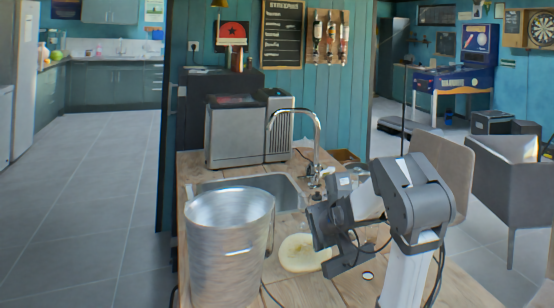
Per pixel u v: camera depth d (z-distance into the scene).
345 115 3.416
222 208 0.957
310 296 0.878
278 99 1.694
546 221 2.548
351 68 3.437
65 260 2.376
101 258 2.415
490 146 3.094
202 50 2.862
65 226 2.758
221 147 1.586
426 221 0.544
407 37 8.597
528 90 5.703
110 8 6.261
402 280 0.571
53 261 2.361
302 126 3.232
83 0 6.092
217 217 0.949
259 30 3.055
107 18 6.244
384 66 8.686
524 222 2.517
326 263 0.783
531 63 5.679
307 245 1.063
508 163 2.551
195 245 0.797
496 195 2.643
